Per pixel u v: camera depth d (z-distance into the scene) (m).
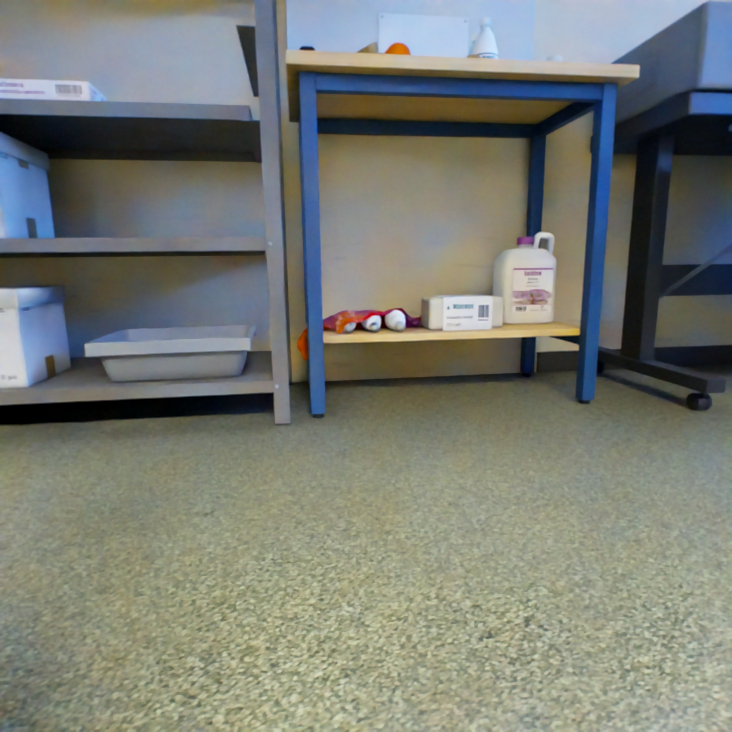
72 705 0.479
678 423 1.296
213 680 0.506
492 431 1.253
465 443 1.171
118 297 1.682
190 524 0.816
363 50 1.216
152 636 0.568
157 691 0.493
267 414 1.424
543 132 1.655
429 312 1.463
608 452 1.103
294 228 1.718
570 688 0.491
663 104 1.391
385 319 1.492
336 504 0.878
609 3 1.723
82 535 0.786
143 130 1.375
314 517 0.833
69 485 0.970
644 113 1.466
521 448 1.134
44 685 0.502
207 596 0.636
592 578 0.662
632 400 1.520
